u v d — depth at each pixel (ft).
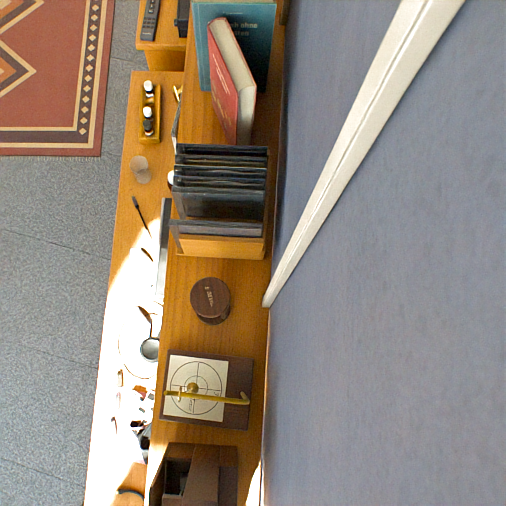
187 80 2.822
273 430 2.045
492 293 0.383
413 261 0.561
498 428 0.362
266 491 2.181
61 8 7.639
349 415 0.805
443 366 0.463
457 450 0.423
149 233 4.204
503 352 0.362
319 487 1.010
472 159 0.431
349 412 0.806
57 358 6.767
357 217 0.842
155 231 4.203
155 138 4.243
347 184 0.939
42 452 6.577
